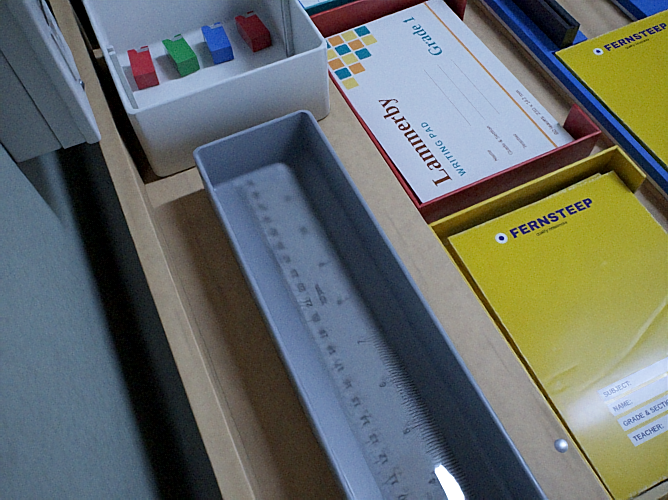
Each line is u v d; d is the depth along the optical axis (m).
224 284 0.339
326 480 0.284
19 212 0.253
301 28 0.379
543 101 0.539
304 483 0.283
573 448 0.288
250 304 0.332
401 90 0.515
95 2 0.393
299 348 0.315
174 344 0.268
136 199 0.309
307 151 0.381
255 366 0.314
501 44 0.578
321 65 0.360
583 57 0.537
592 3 0.596
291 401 0.304
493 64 0.529
